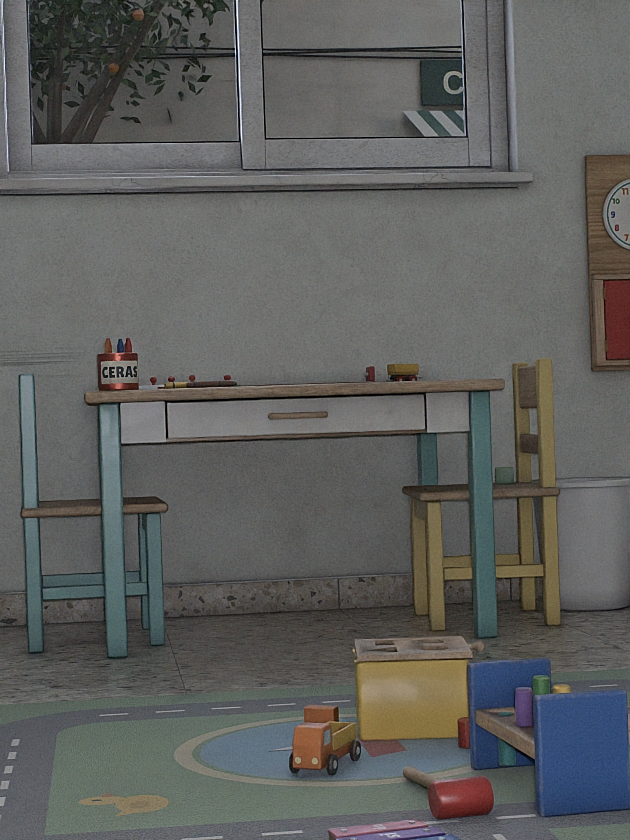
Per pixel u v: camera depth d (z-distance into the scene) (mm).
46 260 3461
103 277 3478
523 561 3392
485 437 3014
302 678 2631
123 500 3201
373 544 3562
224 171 3595
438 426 3013
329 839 1564
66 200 3467
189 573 3506
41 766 2007
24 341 3455
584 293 3626
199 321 3507
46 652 3028
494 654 2818
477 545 3013
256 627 3284
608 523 3347
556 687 1801
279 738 2130
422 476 3498
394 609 3503
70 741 2157
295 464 3537
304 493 3540
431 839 1498
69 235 3468
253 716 2292
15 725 2285
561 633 3049
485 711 1884
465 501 3590
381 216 3562
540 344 3613
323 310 3545
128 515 3487
